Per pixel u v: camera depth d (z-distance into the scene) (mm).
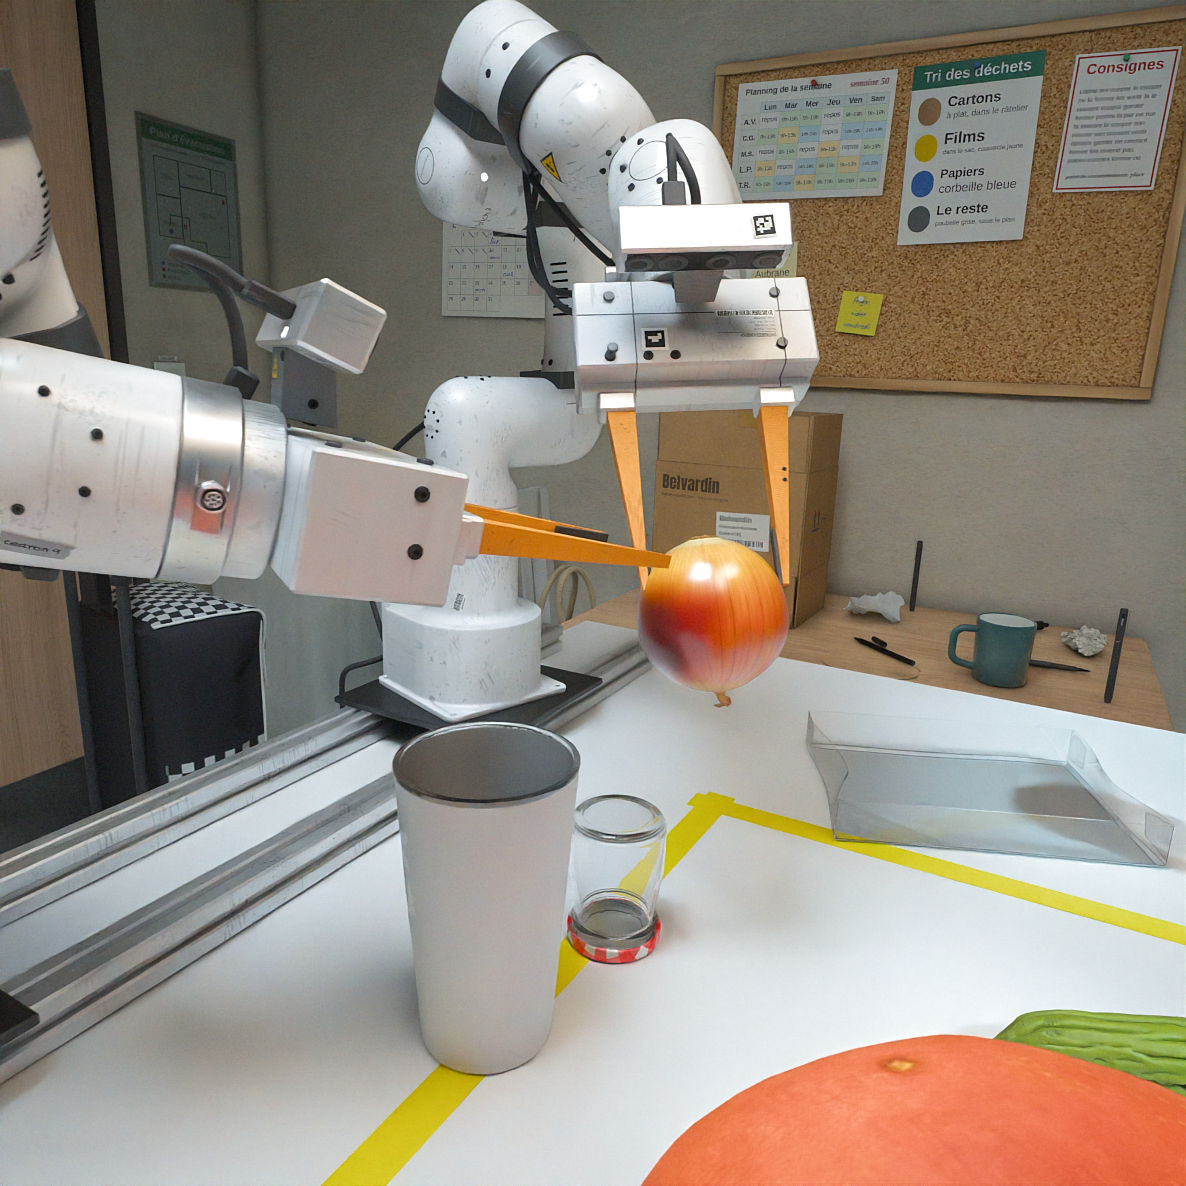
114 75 1903
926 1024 459
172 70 2019
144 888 553
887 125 1577
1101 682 1319
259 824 633
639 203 509
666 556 414
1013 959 513
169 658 1393
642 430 1932
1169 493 1502
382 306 2190
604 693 890
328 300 302
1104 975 502
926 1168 152
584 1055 431
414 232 2103
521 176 698
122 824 569
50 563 297
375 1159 371
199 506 301
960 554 1678
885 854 621
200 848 600
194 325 2162
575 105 551
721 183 513
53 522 283
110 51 1889
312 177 2211
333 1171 365
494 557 752
